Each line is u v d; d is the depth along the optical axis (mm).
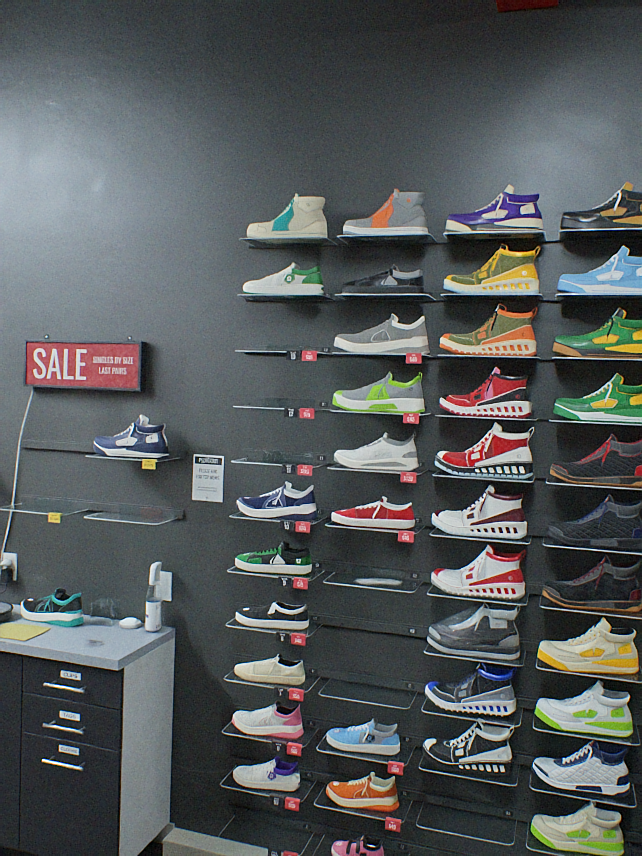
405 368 2824
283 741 2823
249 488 3023
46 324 3288
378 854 2763
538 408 2682
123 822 2808
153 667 2966
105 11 3163
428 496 2810
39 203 3283
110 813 2779
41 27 3258
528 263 2560
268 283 2808
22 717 2885
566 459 2662
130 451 3017
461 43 2731
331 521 2831
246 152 2990
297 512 2821
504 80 2690
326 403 2904
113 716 2764
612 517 2496
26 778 2887
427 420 2804
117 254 3174
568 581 2587
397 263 2822
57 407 3282
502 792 2757
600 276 2473
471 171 2733
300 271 2789
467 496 2768
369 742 2759
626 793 2511
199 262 3063
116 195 3169
